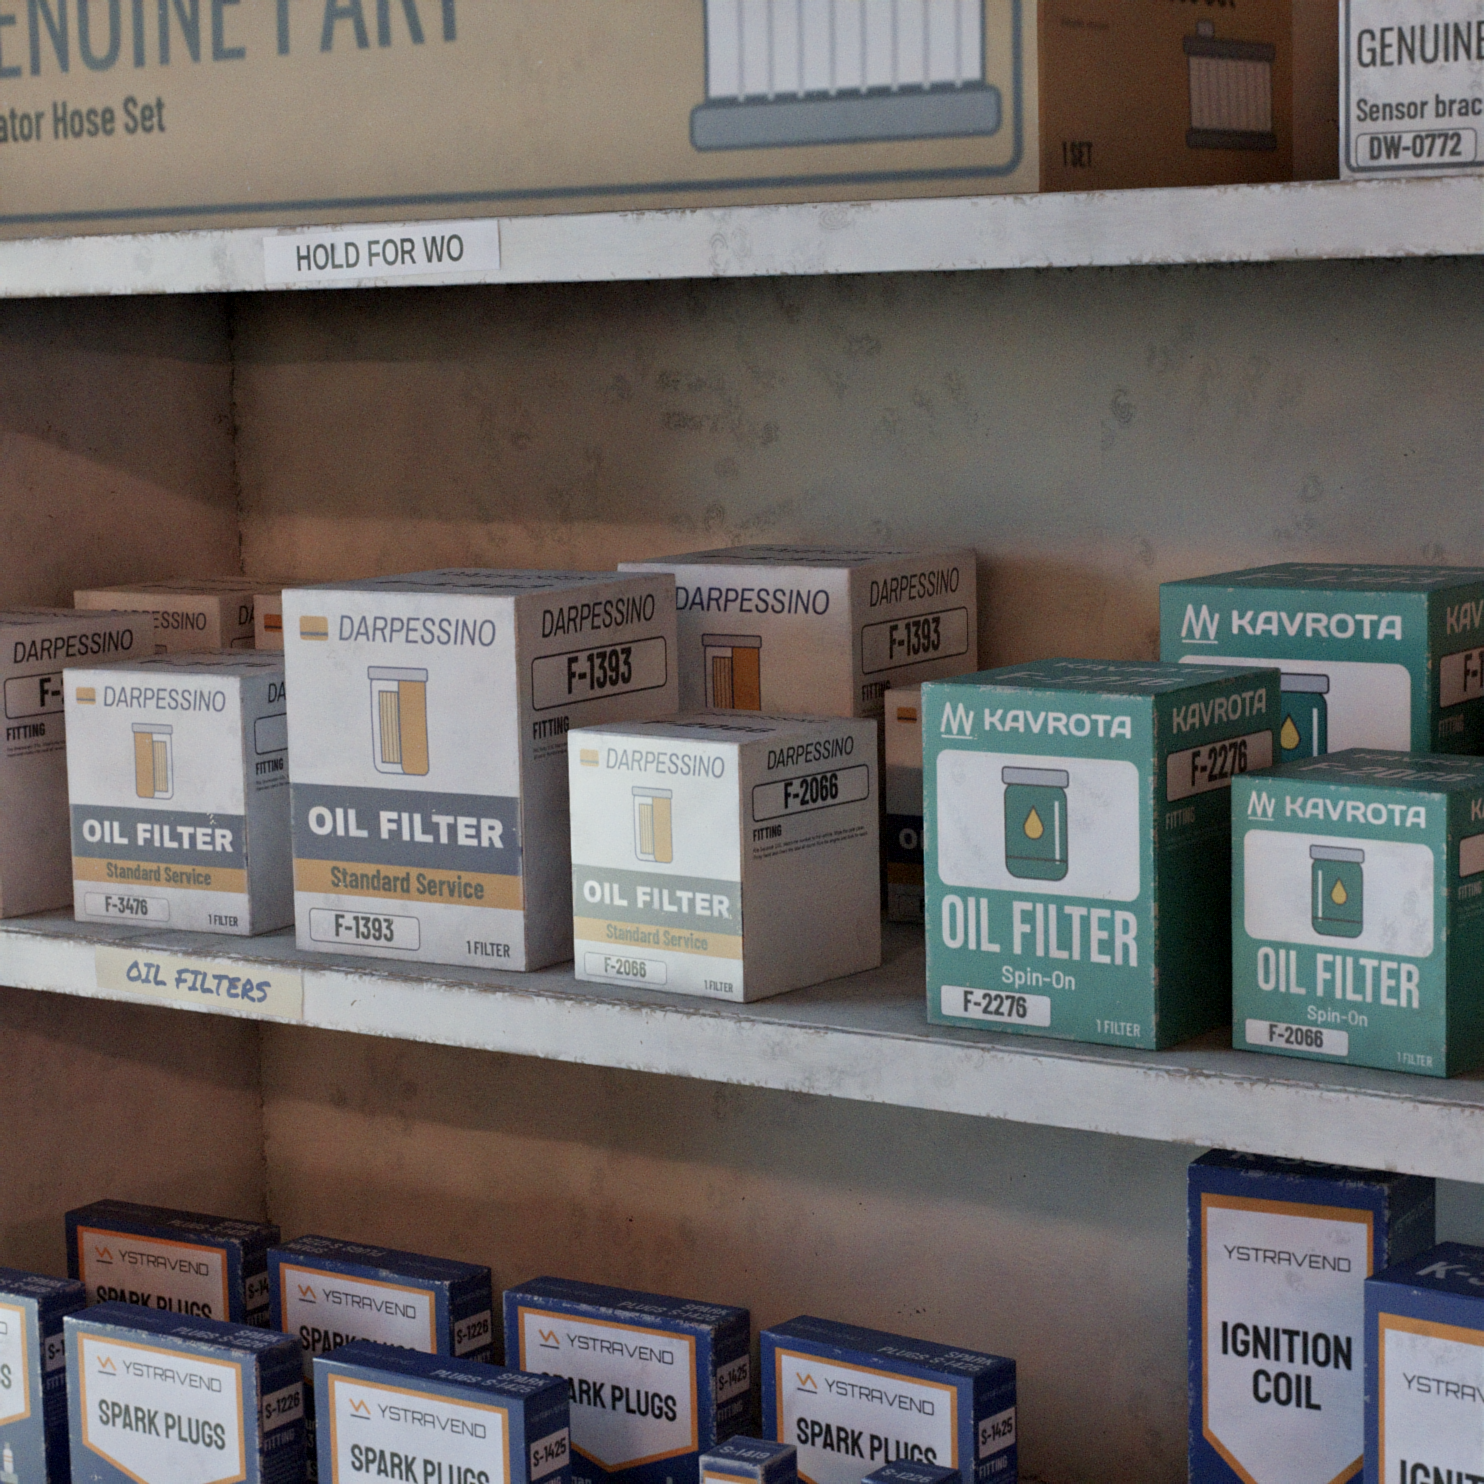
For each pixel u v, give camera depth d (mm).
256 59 1247
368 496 1574
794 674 1295
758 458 1447
